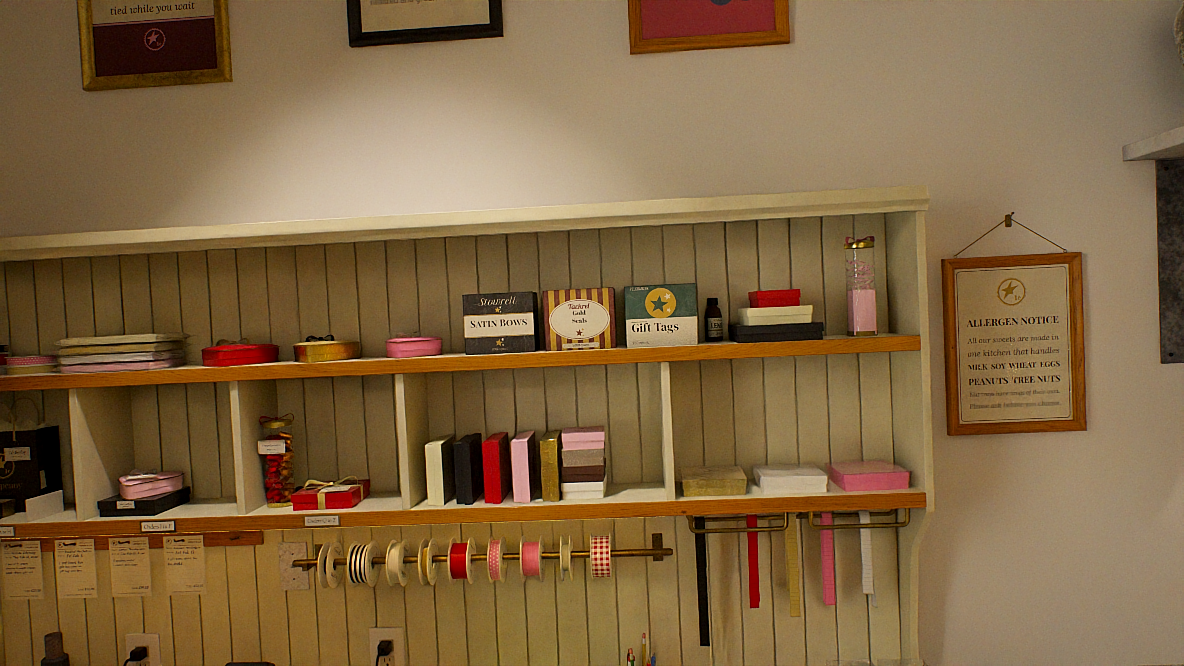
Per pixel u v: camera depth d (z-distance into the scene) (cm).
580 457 169.8
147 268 188.9
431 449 170.2
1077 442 179.3
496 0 181.6
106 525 171.2
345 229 163.0
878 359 179.7
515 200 184.7
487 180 185.0
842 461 180.9
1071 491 179.7
